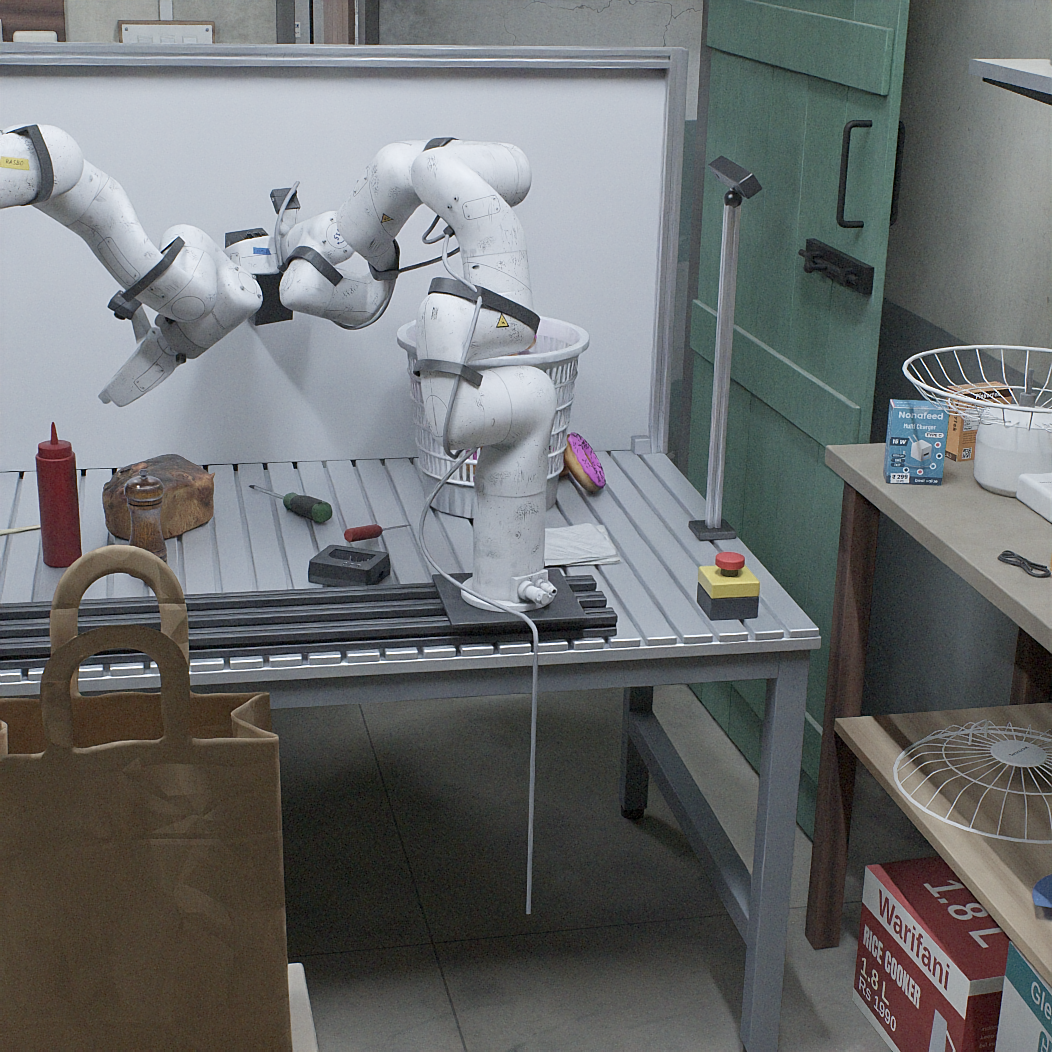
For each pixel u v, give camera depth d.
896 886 2.758
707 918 3.110
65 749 1.136
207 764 1.159
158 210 2.940
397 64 2.908
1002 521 2.474
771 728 2.551
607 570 2.678
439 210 2.340
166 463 2.782
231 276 2.453
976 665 3.223
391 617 2.447
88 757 1.144
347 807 3.443
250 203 2.965
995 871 2.451
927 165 3.318
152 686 2.330
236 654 2.351
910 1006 2.703
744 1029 2.735
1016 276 3.009
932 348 3.335
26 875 1.145
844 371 3.083
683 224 4.904
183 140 2.912
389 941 3.019
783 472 3.371
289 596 2.471
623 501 2.972
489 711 3.850
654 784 3.561
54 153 2.197
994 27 3.041
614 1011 2.850
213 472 3.059
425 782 3.545
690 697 3.941
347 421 3.119
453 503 2.874
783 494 3.378
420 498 2.961
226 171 2.941
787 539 3.372
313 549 2.730
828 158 3.093
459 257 3.062
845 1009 2.871
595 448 3.224
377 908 3.113
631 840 3.354
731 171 2.635
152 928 1.172
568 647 2.440
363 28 4.584
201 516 2.801
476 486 2.410
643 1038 2.786
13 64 2.825
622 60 2.979
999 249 3.063
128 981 1.178
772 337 3.383
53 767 1.138
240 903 1.180
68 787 1.142
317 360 3.073
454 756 3.652
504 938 3.036
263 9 3.407
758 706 3.528
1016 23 2.967
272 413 3.089
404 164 2.427
